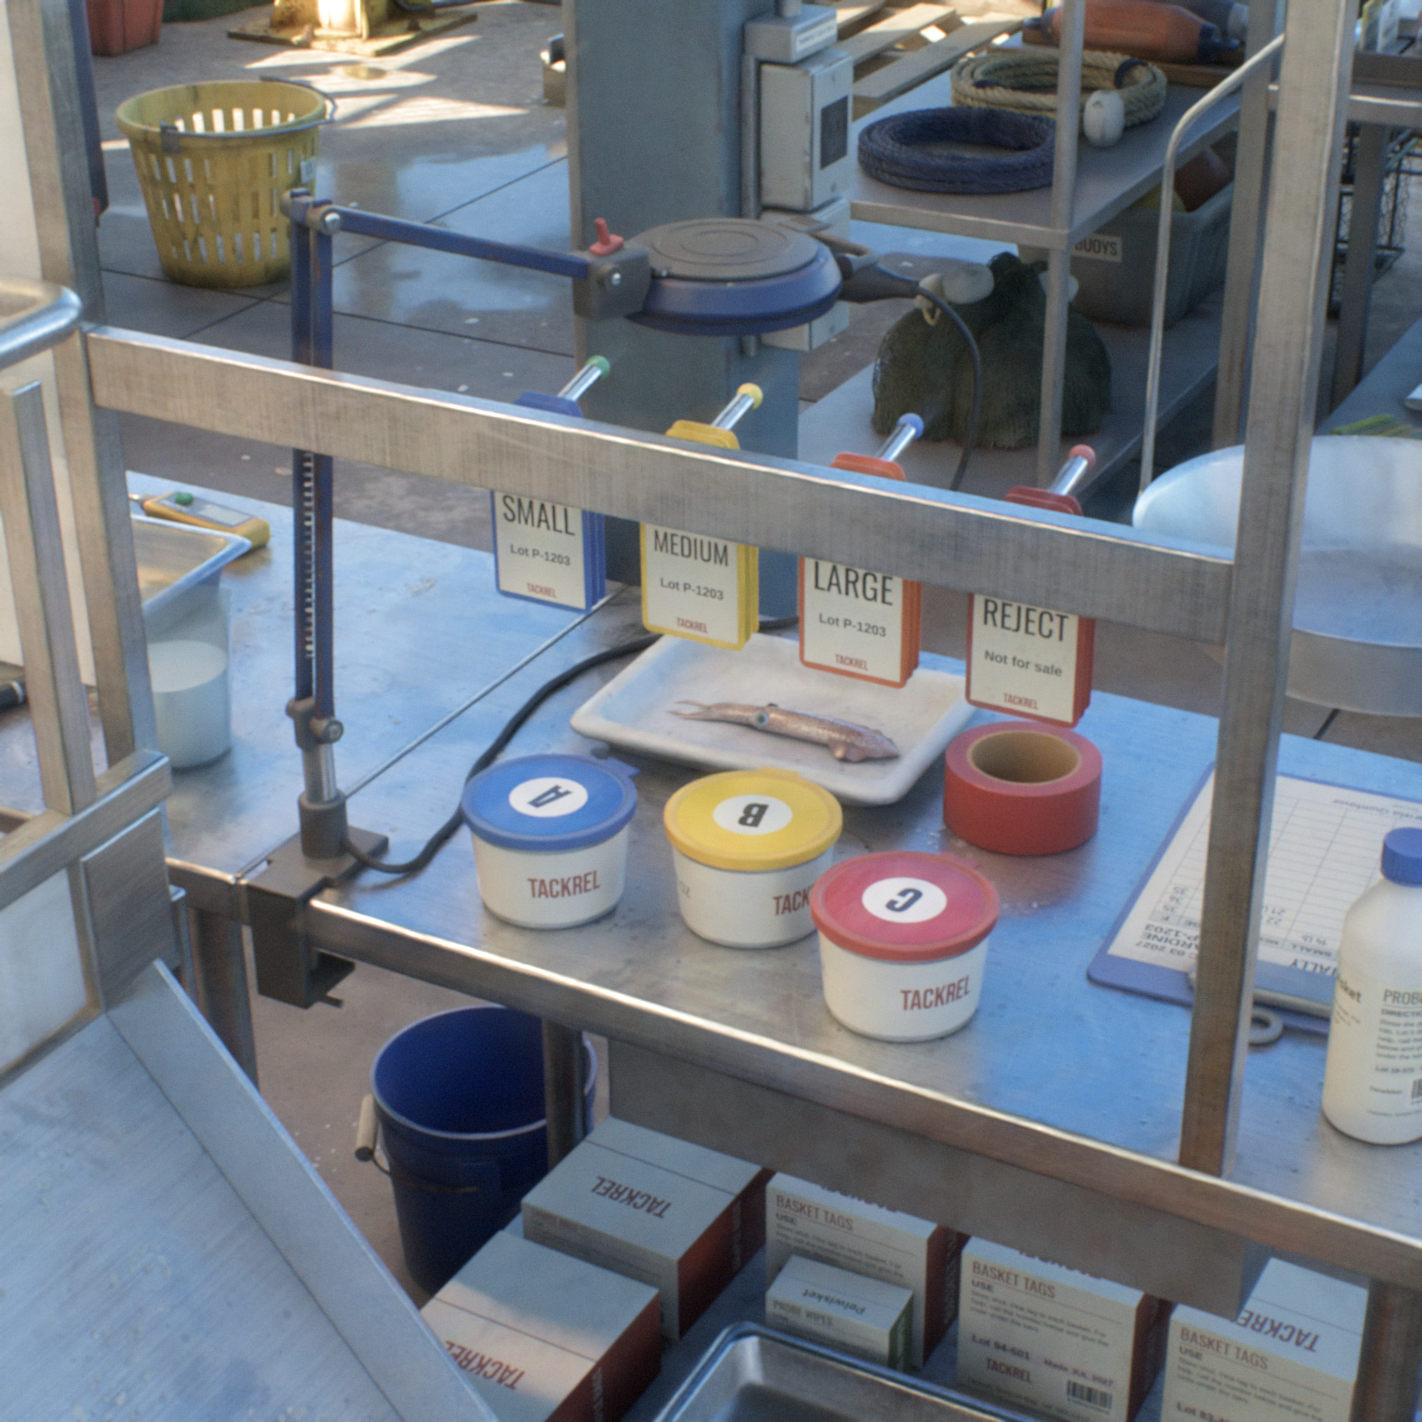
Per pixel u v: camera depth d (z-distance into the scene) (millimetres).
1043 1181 1670
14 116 1612
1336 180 1238
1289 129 1220
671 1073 1791
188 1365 1548
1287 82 1211
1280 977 1652
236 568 2257
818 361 5241
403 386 1565
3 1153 1549
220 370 1612
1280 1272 2092
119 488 1718
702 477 1470
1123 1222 1653
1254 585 1327
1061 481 1447
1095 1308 2076
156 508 2322
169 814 1879
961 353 4300
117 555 1731
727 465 1458
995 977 1684
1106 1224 1660
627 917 1752
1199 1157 1496
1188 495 1692
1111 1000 1660
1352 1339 2021
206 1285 1584
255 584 2228
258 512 2366
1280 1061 1600
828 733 1946
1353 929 1481
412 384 5141
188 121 5833
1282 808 1865
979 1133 1568
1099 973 1680
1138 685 3967
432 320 5478
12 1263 1515
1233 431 4163
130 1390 1517
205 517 2296
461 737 1980
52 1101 1588
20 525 1491
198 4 7939
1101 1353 2093
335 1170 2924
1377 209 4654
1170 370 4612
